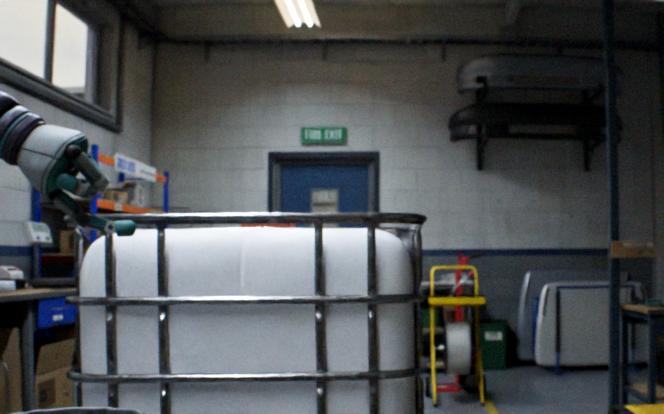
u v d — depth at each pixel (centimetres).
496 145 698.9
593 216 707.2
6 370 319.3
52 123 466.0
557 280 687.1
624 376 451.0
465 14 698.0
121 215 176.6
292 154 678.6
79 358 188.4
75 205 68.9
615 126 445.7
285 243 190.2
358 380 189.9
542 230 702.0
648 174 713.4
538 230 701.6
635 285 656.0
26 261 432.5
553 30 706.3
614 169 445.2
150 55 657.3
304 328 187.8
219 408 183.7
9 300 312.3
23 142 65.8
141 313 180.7
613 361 443.3
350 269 190.2
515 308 698.3
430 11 694.7
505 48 701.2
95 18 549.3
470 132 696.7
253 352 185.4
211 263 184.5
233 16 675.9
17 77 410.1
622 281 443.0
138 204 530.7
